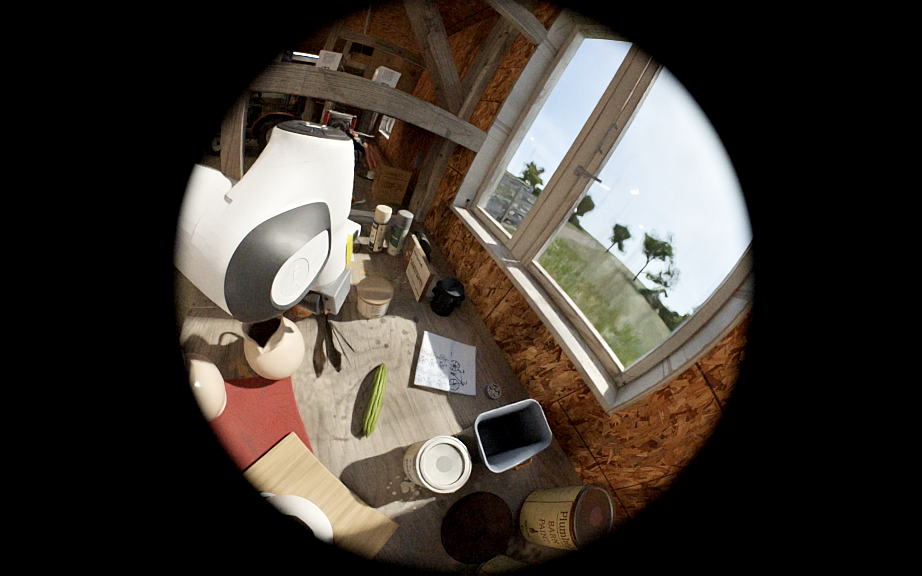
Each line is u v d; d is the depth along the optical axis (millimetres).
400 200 1247
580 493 231
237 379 236
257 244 74
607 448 372
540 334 594
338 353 436
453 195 960
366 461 287
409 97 503
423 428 401
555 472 409
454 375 548
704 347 223
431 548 180
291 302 117
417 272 702
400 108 521
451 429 427
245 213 69
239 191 67
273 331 338
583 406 458
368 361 465
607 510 195
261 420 221
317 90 342
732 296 213
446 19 754
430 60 584
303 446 234
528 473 390
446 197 1012
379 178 1082
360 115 7153
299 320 433
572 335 560
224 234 60
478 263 823
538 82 607
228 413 178
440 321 691
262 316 93
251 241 71
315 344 417
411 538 188
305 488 175
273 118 2234
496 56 601
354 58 1531
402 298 685
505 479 362
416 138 1379
